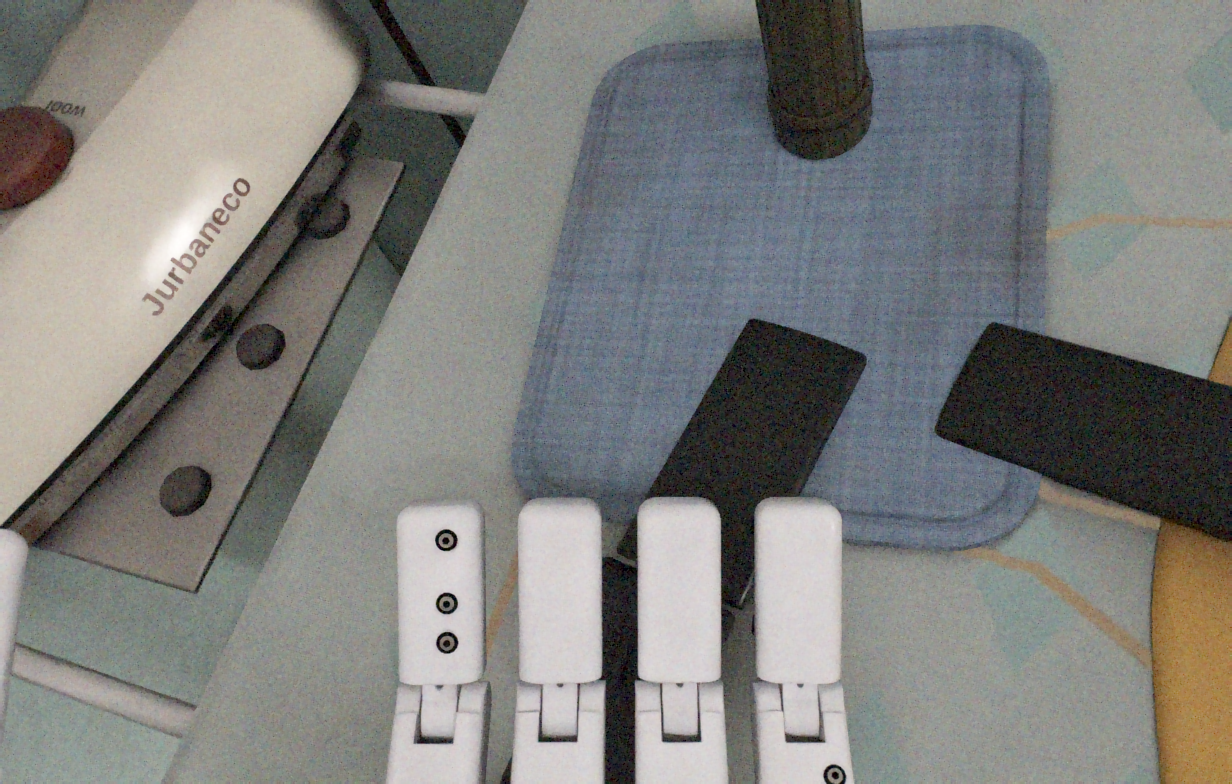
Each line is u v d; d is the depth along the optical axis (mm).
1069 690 254
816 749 175
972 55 341
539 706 180
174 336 367
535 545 176
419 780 172
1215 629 251
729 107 356
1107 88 327
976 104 332
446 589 177
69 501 359
